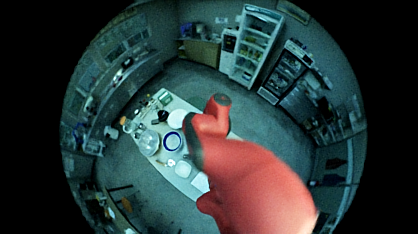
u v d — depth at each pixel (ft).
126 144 4.631
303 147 5.256
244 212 0.182
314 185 3.283
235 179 0.288
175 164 2.292
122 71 3.394
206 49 5.232
